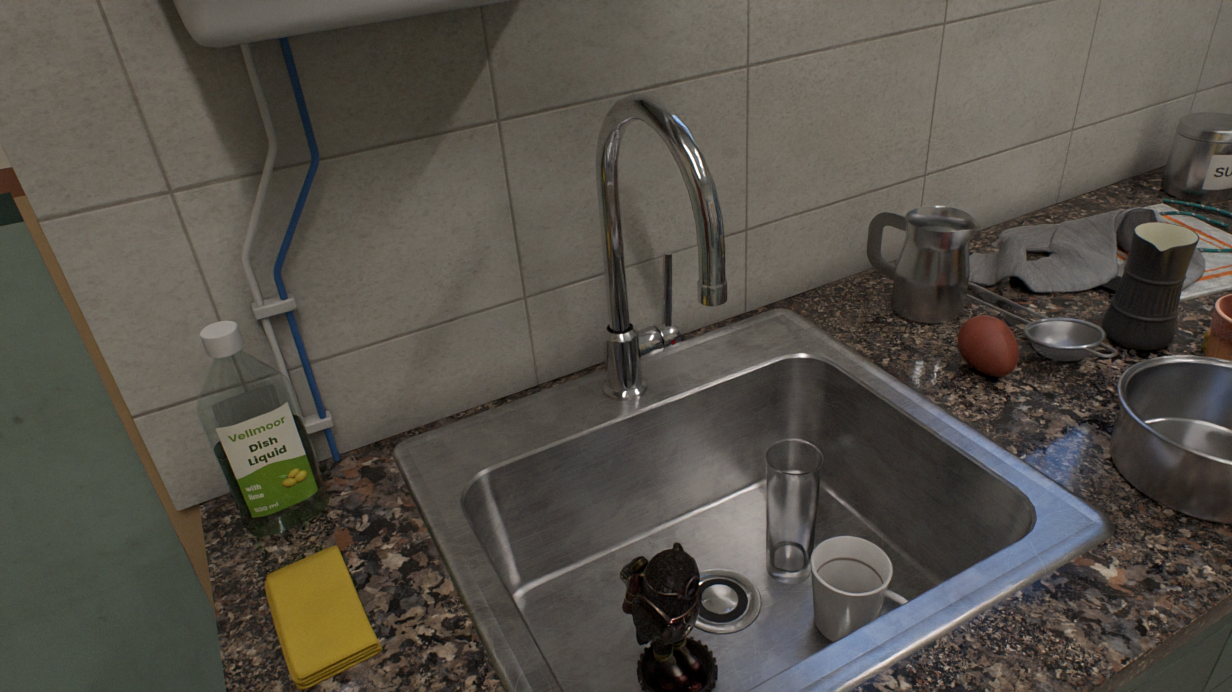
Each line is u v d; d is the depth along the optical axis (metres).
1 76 0.625
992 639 0.653
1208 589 0.679
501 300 0.918
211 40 0.553
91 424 0.775
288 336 0.820
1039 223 1.274
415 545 0.784
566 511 0.940
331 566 0.749
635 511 0.991
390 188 0.803
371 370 0.880
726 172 0.988
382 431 0.919
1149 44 1.262
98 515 0.816
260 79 0.708
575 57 0.834
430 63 0.770
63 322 0.725
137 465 0.813
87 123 0.664
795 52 0.959
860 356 0.994
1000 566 0.711
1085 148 1.300
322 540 0.798
